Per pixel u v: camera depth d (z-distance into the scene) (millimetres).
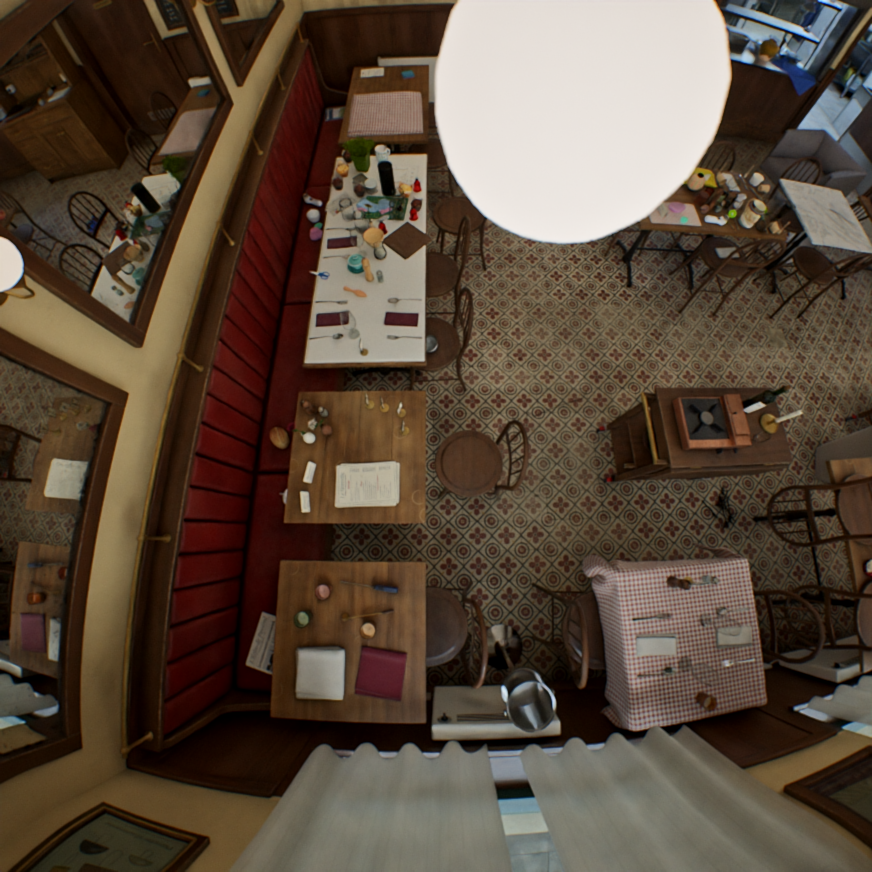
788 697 1490
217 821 879
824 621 2110
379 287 2075
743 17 2637
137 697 1165
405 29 2924
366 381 2701
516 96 231
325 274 2109
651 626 1499
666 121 224
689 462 1708
